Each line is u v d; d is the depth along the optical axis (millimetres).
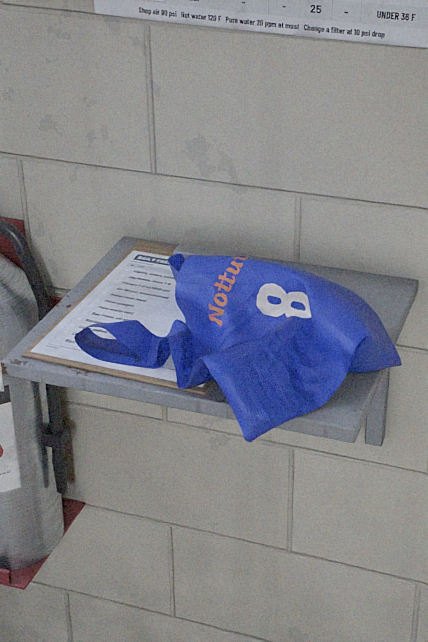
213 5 1352
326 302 1212
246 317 1262
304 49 1343
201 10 1360
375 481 1625
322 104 1368
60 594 1981
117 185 1525
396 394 1538
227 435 1676
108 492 1820
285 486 1687
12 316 1511
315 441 1626
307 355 1222
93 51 1439
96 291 1411
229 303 1261
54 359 1273
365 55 1321
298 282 1238
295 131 1397
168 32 1391
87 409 1746
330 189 1420
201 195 1488
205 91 1412
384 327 1260
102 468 1798
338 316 1194
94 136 1499
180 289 1296
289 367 1191
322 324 1204
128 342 1261
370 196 1406
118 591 1927
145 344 1280
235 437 1673
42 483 1667
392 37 1298
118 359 1269
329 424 1166
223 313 1258
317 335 1215
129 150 1491
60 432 1631
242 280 1269
